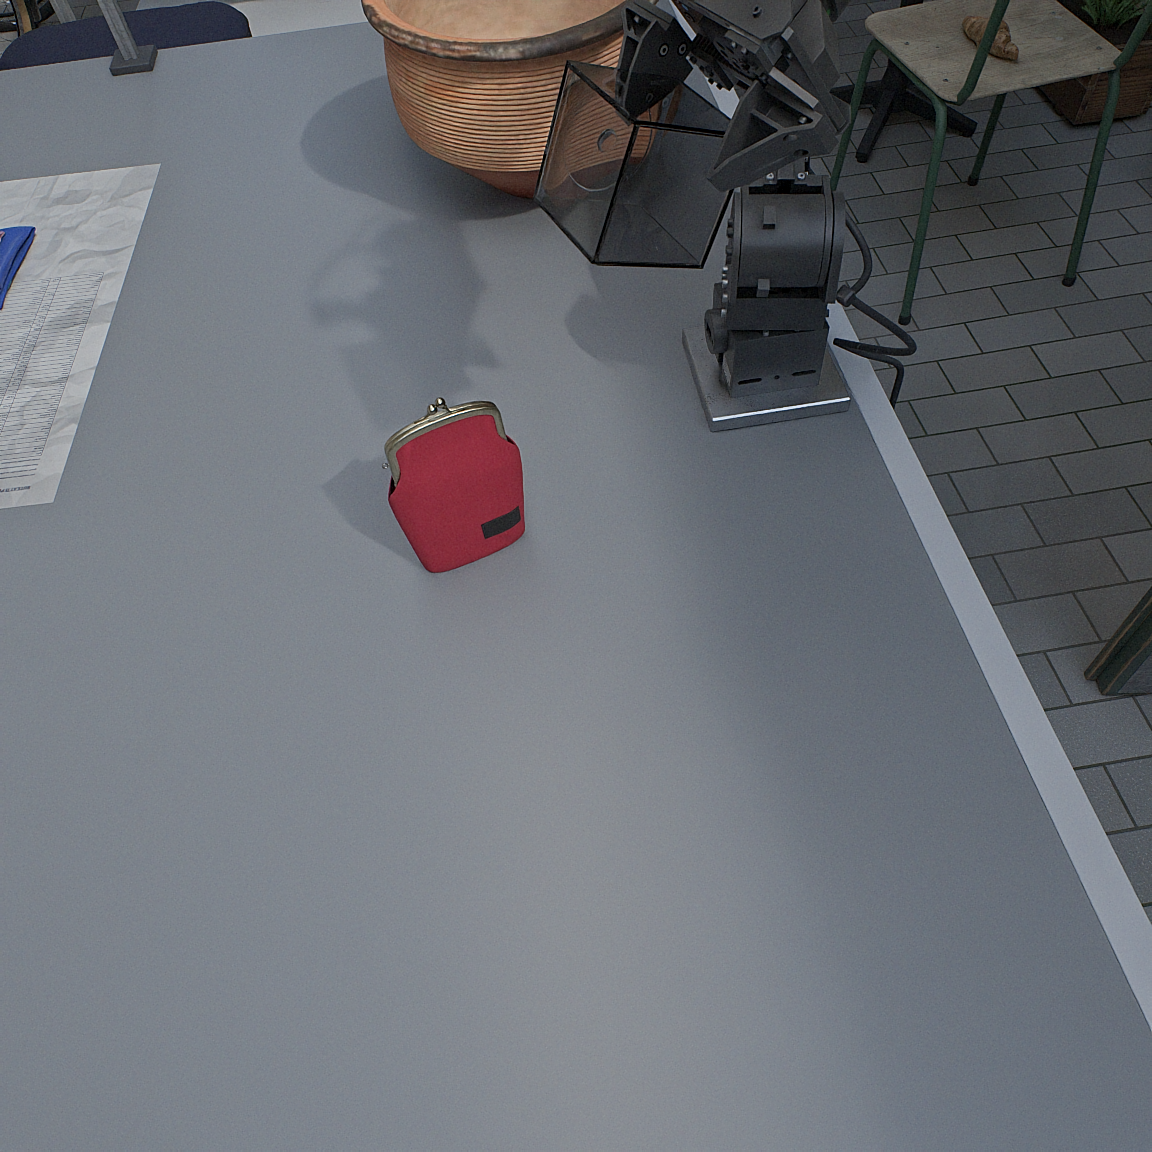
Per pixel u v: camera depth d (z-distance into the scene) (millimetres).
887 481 790
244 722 694
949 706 663
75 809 661
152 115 1259
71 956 600
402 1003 570
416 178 1122
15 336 990
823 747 651
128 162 1190
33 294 1033
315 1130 533
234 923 606
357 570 772
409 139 1178
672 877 604
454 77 885
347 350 941
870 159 2405
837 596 725
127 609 764
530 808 638
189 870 629
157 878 627
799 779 638
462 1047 553
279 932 600
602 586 745
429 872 617
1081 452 1769
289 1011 571
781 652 698
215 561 788
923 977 559
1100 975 553
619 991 565
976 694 667
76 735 697
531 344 927
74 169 1188
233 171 1160
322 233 1067
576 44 846
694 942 579
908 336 747
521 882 609
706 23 472
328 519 808
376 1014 567
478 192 1095
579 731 671
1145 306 2000
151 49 1352
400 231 1059
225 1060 558
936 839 607
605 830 626
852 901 587
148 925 609
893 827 614
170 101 1279
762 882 598
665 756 655
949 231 2203
